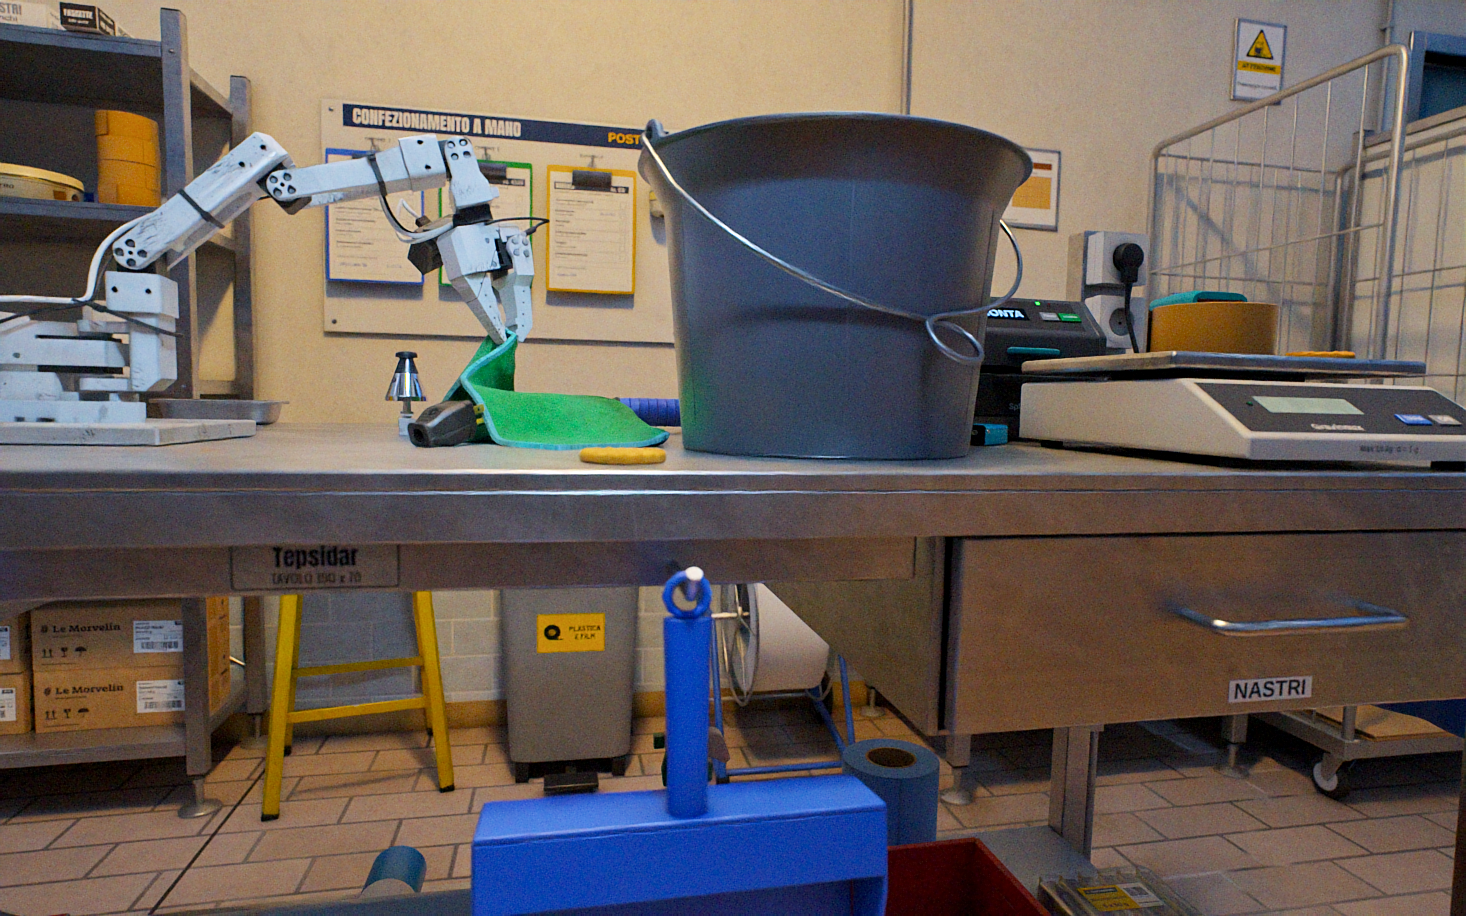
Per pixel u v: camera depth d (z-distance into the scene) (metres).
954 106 2.434
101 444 0.576
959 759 1.906
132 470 0.423
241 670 2.141
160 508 0.426
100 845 1.654
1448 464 0.667
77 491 0.418
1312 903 1.547
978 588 0.544
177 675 1.844
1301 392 0.662
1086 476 0.541
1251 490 0.571
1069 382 0.802
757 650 1.915
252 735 2.158
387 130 2.100
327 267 2.066
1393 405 0.666
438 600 2.232
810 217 0.571
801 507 0.501
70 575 0.451
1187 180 2.394
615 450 0.525
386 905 0.814
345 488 0.445
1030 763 2.129
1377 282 2.619
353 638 2.194
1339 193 2.677
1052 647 0.560
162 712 1.843
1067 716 0.567
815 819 0.458
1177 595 0.578
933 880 0.943
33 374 0.624
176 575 0.462
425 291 2.152
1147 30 2.548
